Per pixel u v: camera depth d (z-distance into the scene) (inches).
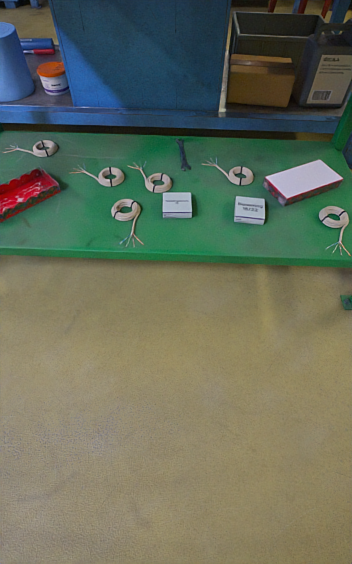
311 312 36.71
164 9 38.56
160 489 26.61
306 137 58.11
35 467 27.41
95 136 43.26
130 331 35.03
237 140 43.15
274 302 37.43
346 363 33.20
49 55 59.95
